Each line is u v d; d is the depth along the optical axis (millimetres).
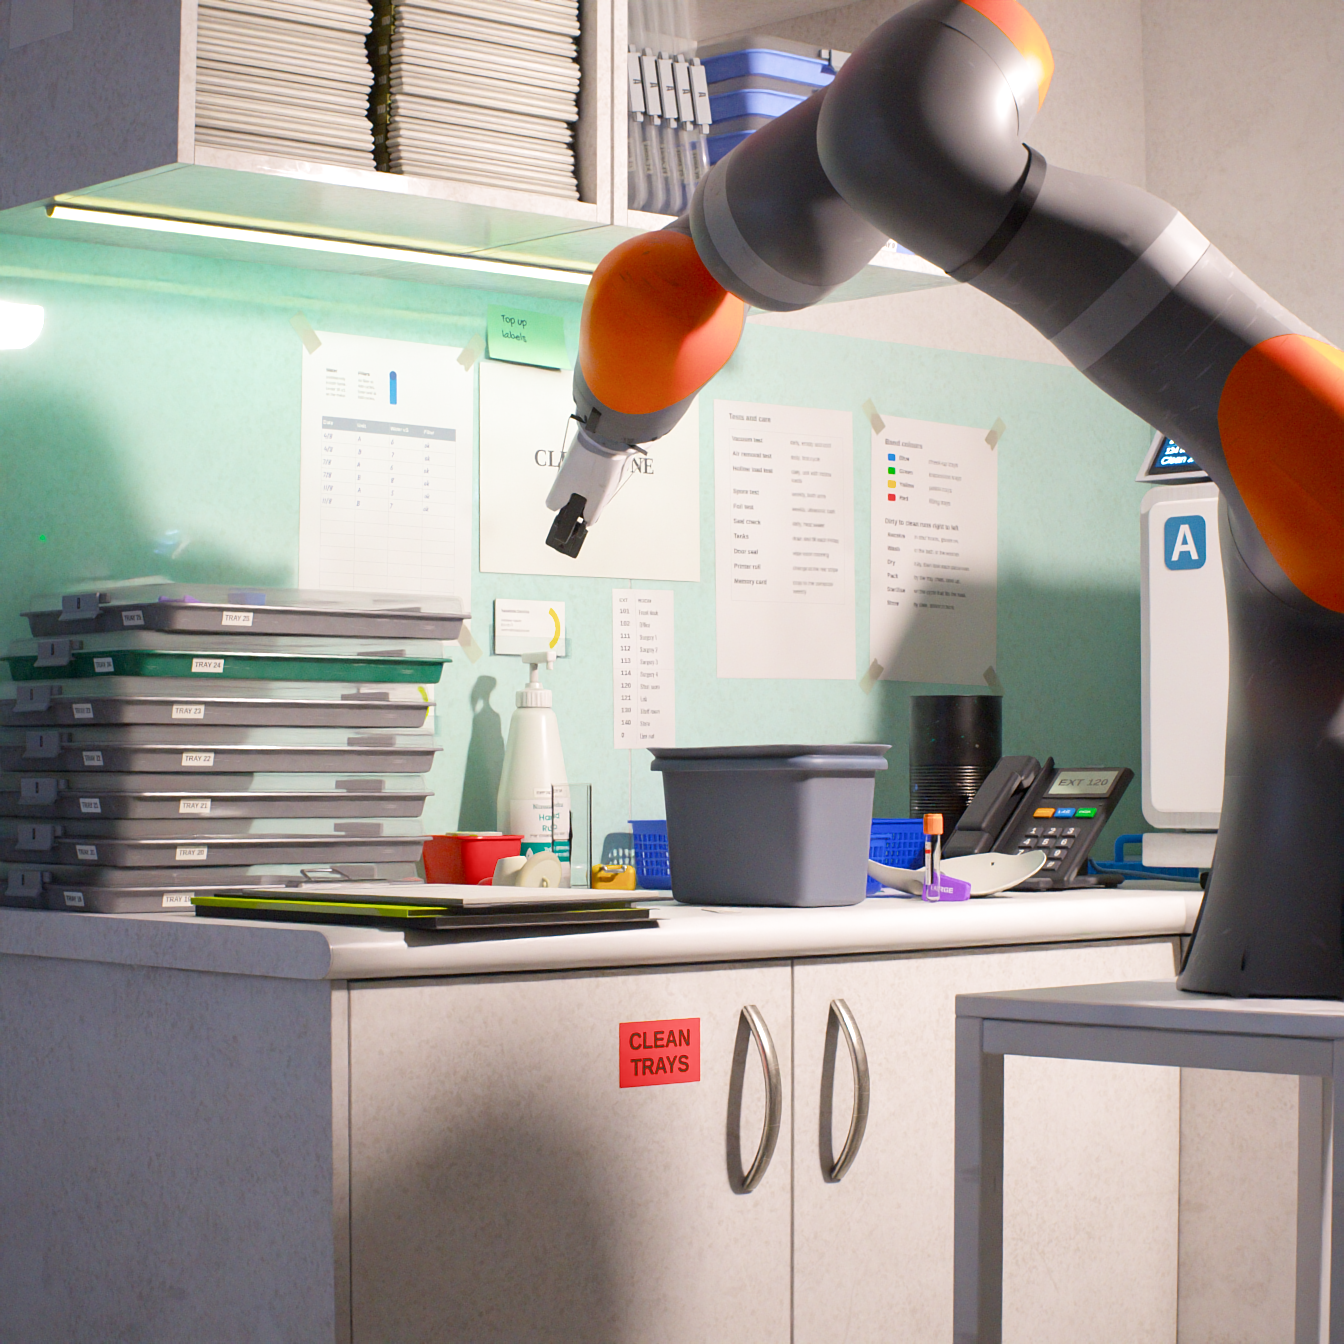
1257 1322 2934
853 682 3547
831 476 3531
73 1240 2611
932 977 2783
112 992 2570
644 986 2558
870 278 3132
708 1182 2598
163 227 2768
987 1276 2301
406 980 2398
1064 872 3127
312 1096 2364
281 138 2636
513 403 3228
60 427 2871
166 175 2572
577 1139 2506
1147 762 3137
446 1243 2415
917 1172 2765
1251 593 2359
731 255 2450
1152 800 3124
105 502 2901
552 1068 2491
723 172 2450
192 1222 2480
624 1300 2534
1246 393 2251
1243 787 2307
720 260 2460
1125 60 3916
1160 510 3125
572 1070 2505
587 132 2827
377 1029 2378
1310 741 2271
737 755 2794
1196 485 3101
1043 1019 2258
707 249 2466
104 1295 2575
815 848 2763
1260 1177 2939
